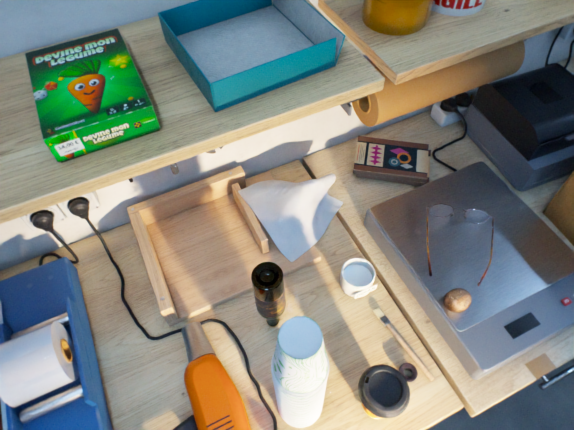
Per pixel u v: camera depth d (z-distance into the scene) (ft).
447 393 2.614
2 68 2.091
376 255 3.171
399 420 2.536
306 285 3.048
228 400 2.393
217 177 3.317
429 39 2.301
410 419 2.538
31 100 1.950
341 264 3.136
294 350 1.703
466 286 2.788
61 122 1.659
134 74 1.816
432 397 2.604
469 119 3.737
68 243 3.306
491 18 2.398
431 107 4.059
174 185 3.343
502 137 3.434
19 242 3.087
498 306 2.704
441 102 3.849
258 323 2.898
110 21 2.257
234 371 2.722
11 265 3.217
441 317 2.716
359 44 2.358
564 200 3.116
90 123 1.652
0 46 2.120
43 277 2.880
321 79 1.981
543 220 3.308
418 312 2.912
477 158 3.684
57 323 2.463
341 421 2.541
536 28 2.354
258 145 3.422
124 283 3.083
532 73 3.469
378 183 3.557
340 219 3.439
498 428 5.156
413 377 2.630
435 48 2.255
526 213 3.099
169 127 1.826
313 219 3.270
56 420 2.371
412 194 3.224
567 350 2.742
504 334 2.622
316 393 2.025
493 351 2.566
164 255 3.150
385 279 3.061
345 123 3.687
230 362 2.755
